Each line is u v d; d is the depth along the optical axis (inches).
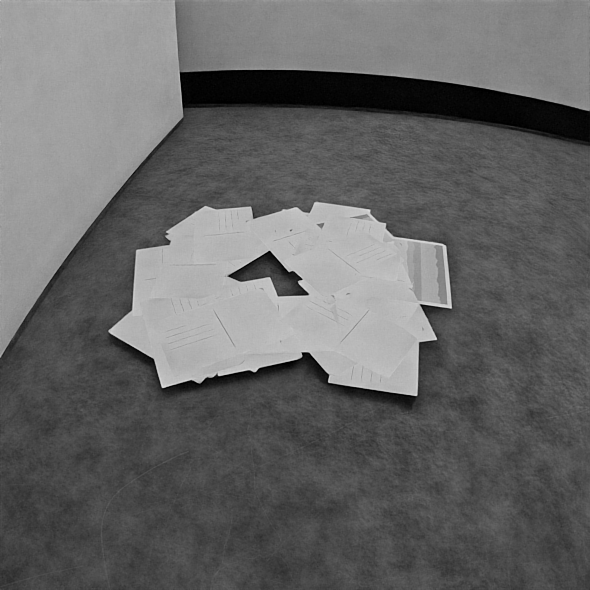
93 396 17.14
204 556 12.36
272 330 19.58
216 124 41.35
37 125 19.16
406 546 12.60
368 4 37.02
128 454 15.18
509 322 20.58
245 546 12.72
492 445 15.40
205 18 39.15
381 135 39.23
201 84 44.03
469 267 23.97
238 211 27.38
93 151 25.63
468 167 34.52
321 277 22.41
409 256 23.86
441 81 41.35
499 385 17.63
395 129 40.70
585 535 12.01
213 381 17.99
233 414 16.77
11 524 12.31
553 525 12.49
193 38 40.64
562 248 25.75
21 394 16.90
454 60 39.62
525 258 24.76
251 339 19.16
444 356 19.00
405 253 24.07
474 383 17.78
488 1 34.82
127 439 15.68
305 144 37.06
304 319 20.12
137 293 21.44
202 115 43.75
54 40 18.79
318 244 24.62
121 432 15.91
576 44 35.76
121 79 27.71
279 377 18.20
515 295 22.14
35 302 20.99
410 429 16.19
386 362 18.17
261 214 28.01
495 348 19.28
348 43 39.98
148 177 32.50
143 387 17.64
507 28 36.27
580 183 34.05
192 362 18.11
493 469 14.59
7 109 16.45
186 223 26.36
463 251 25.15
